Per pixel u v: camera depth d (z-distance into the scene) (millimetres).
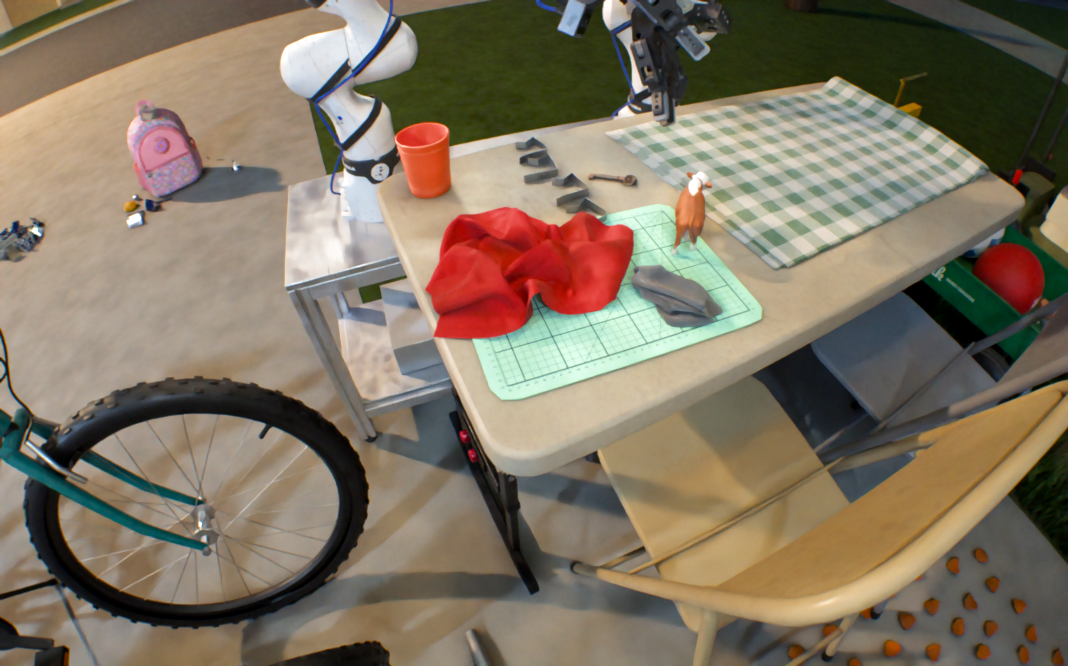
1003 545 1028
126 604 799
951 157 931
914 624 936
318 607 1031
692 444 835
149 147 2132
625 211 795
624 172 882
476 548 1143
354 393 1196
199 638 951
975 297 1194
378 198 851
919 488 421
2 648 675
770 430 849
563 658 965
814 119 1046
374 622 1015
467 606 1046
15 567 992
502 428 534
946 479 396
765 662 928
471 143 1296
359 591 1063
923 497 389
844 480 1218
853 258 715
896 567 283
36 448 580
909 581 278
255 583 1060
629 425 556
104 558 1058
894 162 921
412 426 1382
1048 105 1432
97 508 649
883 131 1020
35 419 613
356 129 927
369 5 799
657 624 1007
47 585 948
